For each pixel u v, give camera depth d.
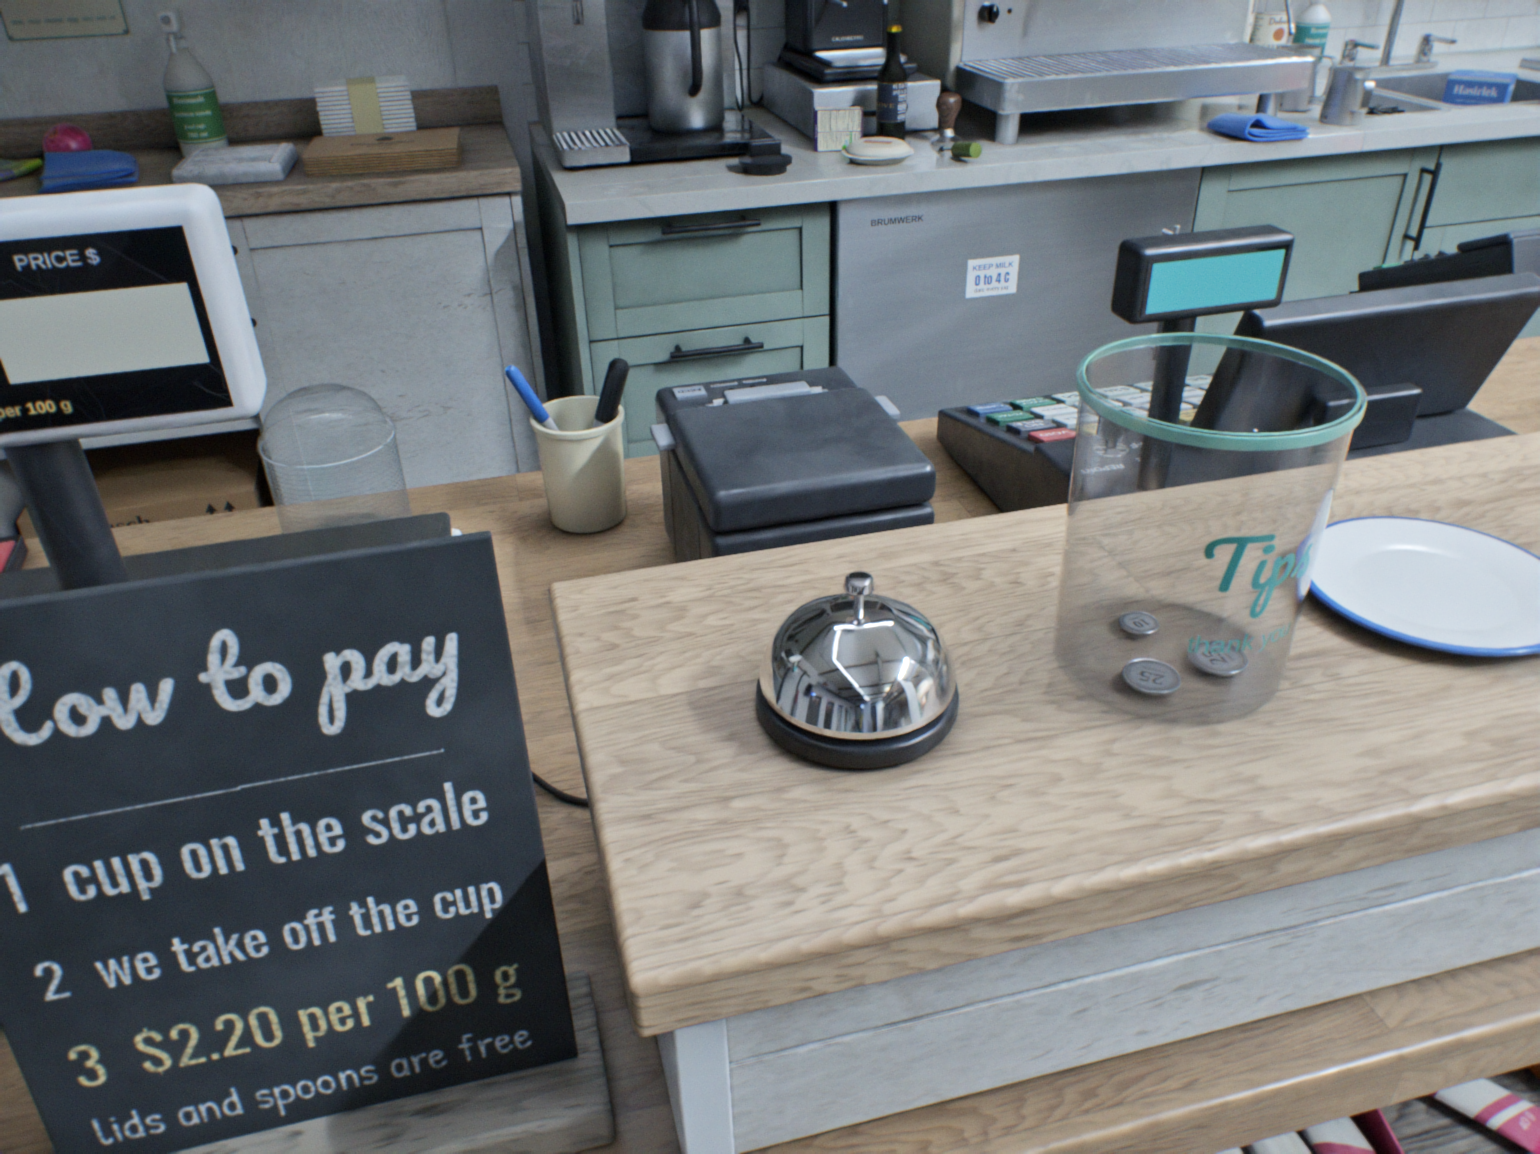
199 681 0.393
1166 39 2.295
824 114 2.087
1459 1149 0.728
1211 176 2.181
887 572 0.581
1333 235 2.322
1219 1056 0.515
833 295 2.120
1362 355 0.791
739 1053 0.445
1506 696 0.485
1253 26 2.631
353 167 2.021
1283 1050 0.517
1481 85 2.502
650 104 2.135
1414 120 2.223
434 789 0.430
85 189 1.981
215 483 2.303
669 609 0.557
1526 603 0.534
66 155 2.025
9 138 2.188
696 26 1.984
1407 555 0.574
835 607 0.465
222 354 0.440
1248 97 2.463
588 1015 0.514
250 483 2.300
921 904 0.398
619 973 0.562
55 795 0.396
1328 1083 0.509
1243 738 0.467
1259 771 0.450
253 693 0.399
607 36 2.068
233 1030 0.449
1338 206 2.291
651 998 0.377
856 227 2.046
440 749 0.424
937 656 0.459
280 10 2.209
